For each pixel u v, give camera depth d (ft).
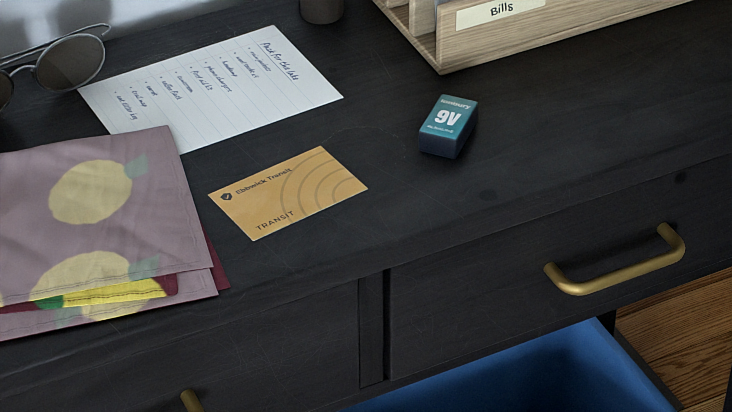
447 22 3.595
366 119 3.566
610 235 3.606
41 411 3.140
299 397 3.458
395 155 3.469
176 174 3.408
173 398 3.285
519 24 3.697
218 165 3.449
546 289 3.618
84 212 3.311
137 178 3.395
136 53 3.766
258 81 3.674
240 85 3.663
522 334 3.708
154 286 3.150
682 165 3.521
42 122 3.569
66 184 3.382
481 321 3.582
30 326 3.072
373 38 3.803
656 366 6.532
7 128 3.553
